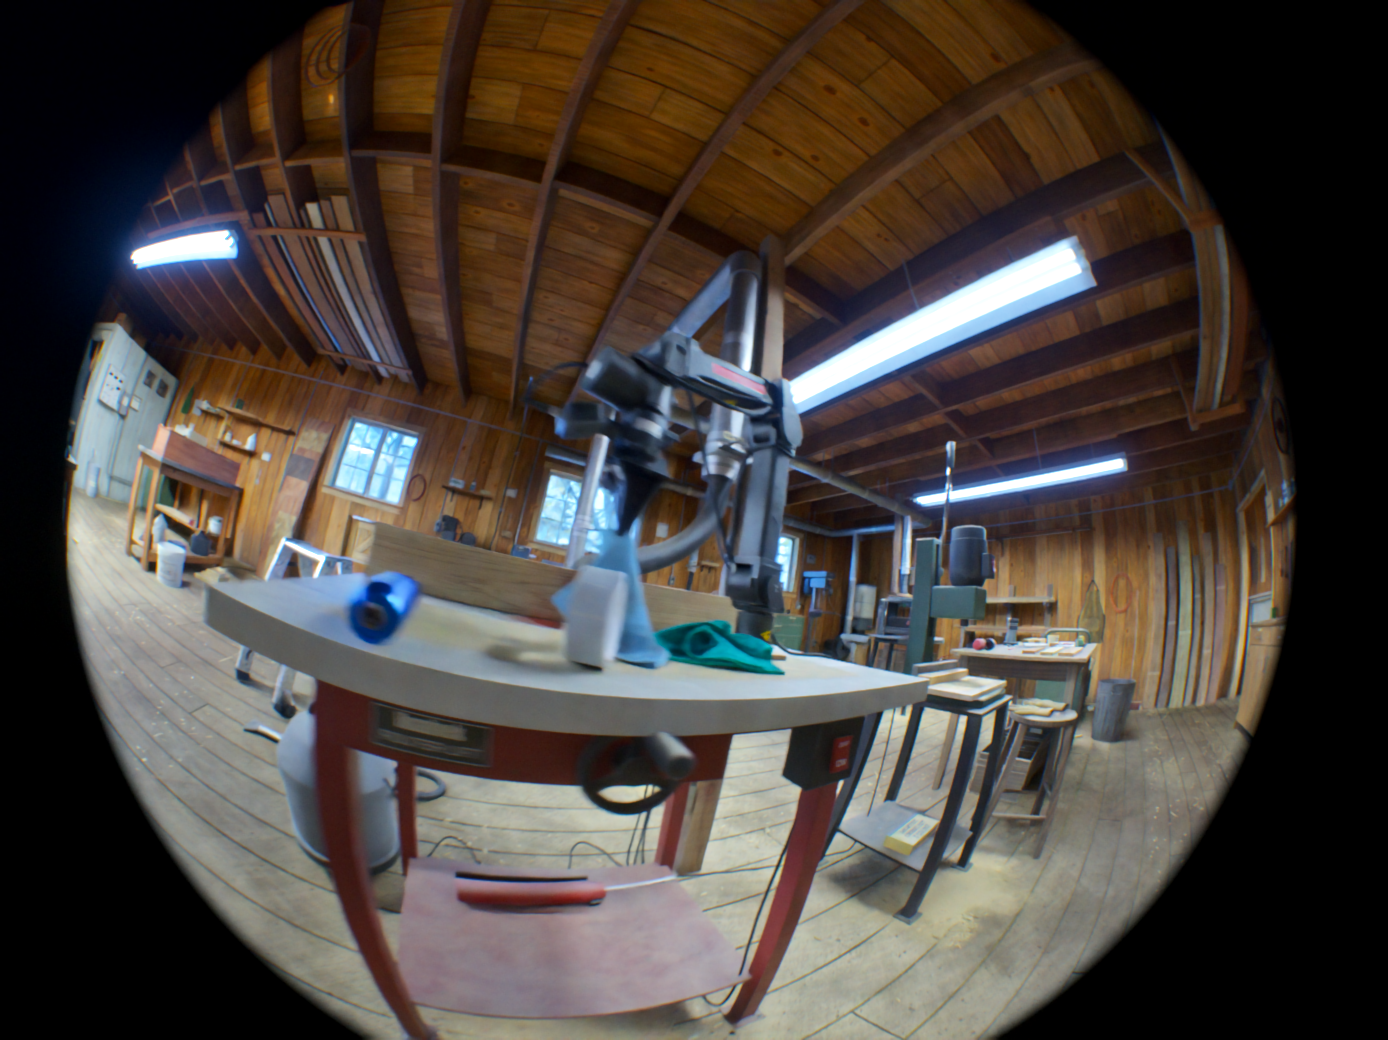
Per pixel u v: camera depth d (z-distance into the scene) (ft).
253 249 3.888
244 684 2.667
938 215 3.873
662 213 4.818
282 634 0.488
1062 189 1.955
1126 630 6.989
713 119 3.374
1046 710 2.788
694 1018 0.845
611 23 1.569
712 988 0.933
